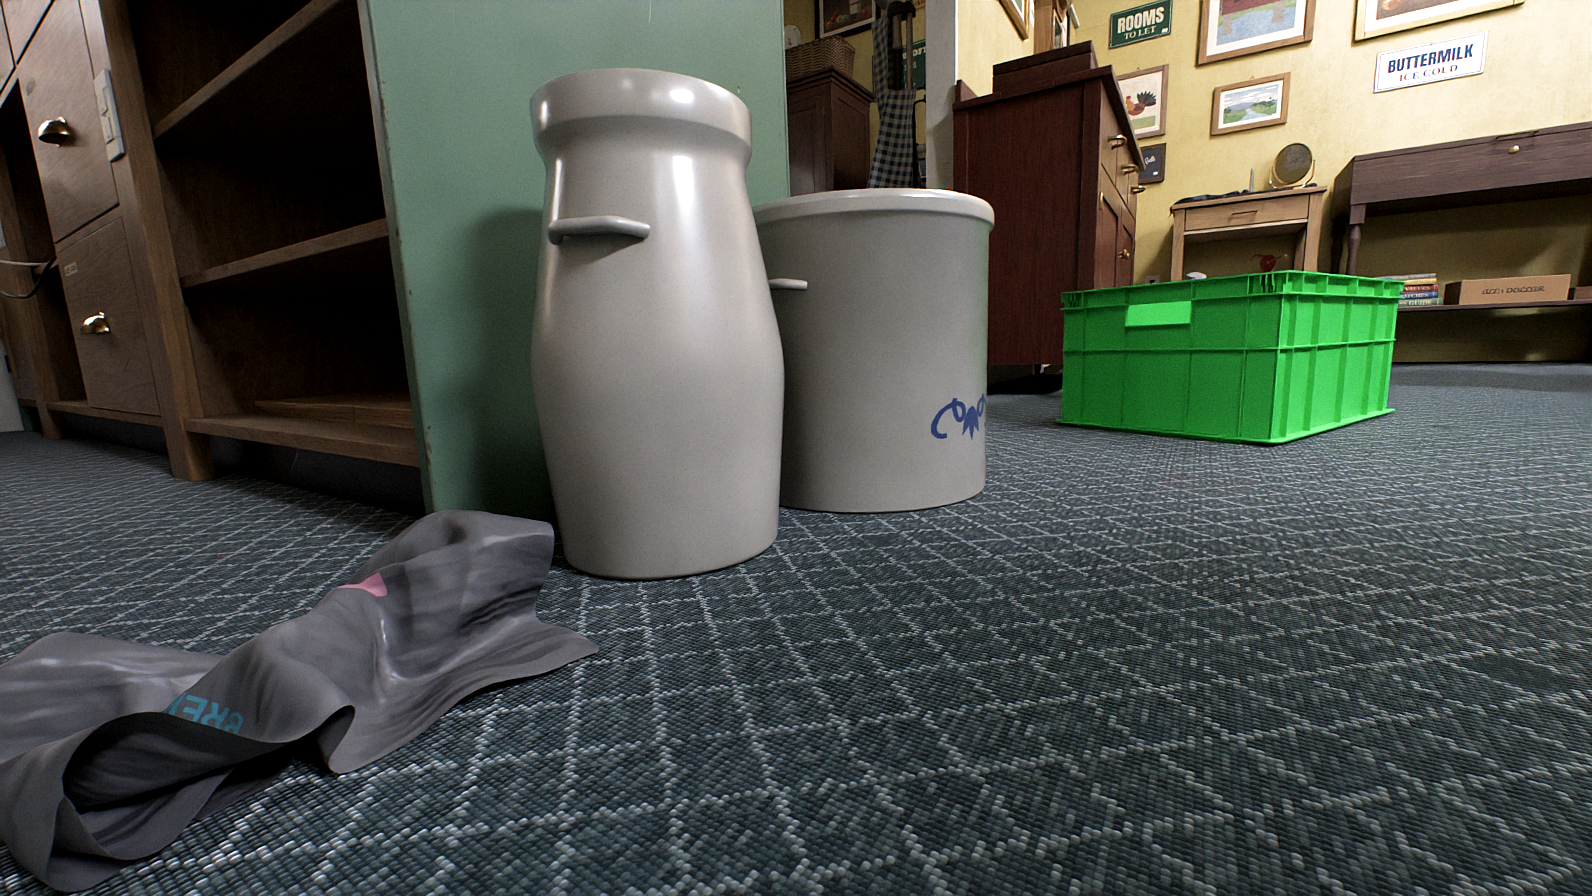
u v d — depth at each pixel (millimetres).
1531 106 2616
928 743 280
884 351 627
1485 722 282
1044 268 1804
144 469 1092
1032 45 2691
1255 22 3046
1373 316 1163
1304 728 282
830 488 658
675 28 769
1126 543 538
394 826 241
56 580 534
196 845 234
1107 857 216
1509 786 242
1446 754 262
